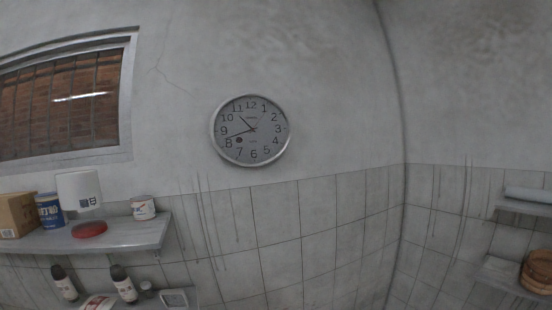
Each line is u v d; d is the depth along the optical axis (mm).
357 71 929
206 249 693
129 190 578
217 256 711
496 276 439
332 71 866
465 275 705
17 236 255
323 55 843
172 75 608
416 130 1017
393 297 1175
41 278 389
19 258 347
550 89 306
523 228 463
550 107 327
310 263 886
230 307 739
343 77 893
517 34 349
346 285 1010
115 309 441
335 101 879
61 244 299
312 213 865
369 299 1137
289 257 837
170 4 557
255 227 766
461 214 784
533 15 230
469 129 719
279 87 768
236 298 748
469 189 746
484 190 669
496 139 596
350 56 909
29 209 338
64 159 512
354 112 927
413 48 890
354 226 977
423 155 996
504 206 441
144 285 542
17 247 218
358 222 986
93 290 498
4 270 286
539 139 401
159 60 581
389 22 966
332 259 939
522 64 389
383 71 1014
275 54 751
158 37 565
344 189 928
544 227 365
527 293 271
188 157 655
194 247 675
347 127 913
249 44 705
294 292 866
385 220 1082
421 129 984
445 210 877
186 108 640
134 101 565
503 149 569
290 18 765
